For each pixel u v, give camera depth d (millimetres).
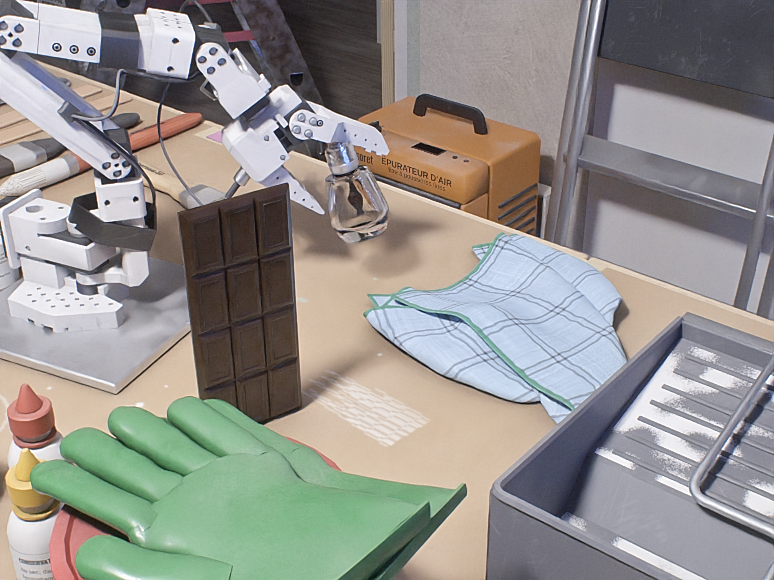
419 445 748
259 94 815
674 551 650
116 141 819
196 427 563
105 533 531
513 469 615
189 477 529
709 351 738
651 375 731
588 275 901
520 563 611
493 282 920
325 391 802
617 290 919
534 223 2211
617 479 677
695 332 743
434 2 2320
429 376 816
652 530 659
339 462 734
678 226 2148
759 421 689
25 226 859
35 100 773
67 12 790
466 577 644
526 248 963
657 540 657
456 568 650
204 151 1169
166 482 528
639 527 664
